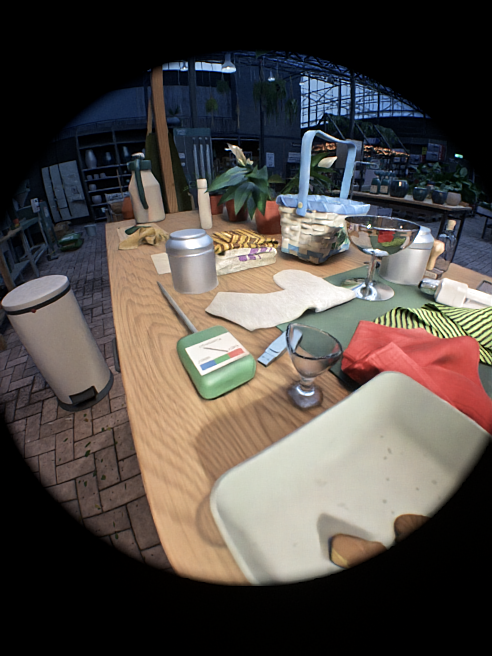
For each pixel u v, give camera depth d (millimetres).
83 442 1069
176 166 1210
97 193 7313
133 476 947
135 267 495
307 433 130
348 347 230
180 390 209
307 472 141
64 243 4269
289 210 439
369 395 155
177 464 153
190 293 372
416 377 153
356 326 279
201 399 200
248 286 392
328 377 217
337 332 271
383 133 8502
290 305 316
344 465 145
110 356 1634
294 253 486
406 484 130
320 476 140
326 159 629
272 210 653
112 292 392
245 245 439
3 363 1549
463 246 3925
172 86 9993
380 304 322
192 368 199
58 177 6465
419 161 10056
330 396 198
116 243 698
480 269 2937
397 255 362
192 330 261
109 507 822
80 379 1207
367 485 133
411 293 349
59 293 1027
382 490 129
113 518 786
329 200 541
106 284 2763
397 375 158
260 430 174
